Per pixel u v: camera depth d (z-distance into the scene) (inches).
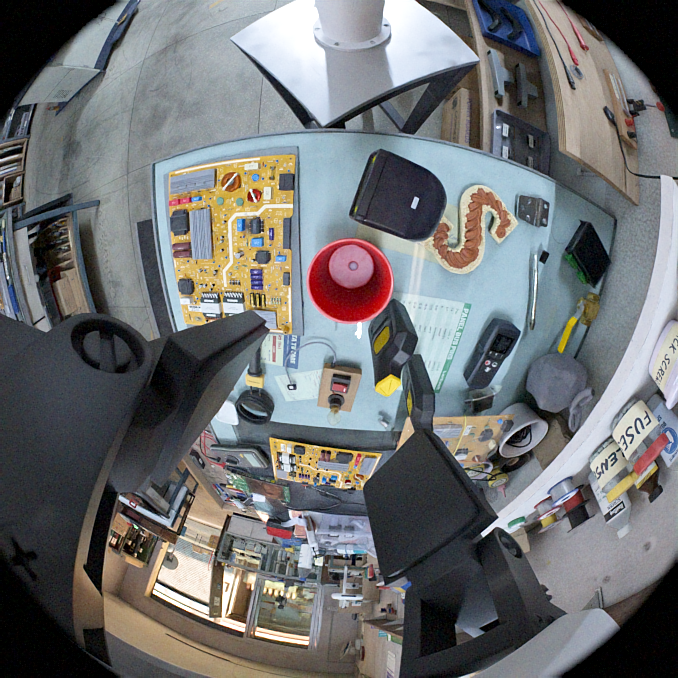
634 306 9.43
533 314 14.60
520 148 16.94
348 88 9.45
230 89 27.61
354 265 14.27
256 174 11.66
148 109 26.96
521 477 21.76
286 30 6.64
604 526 7.30
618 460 6.28
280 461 24.84
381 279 12.95
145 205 39.64
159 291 50.46
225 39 19.47
